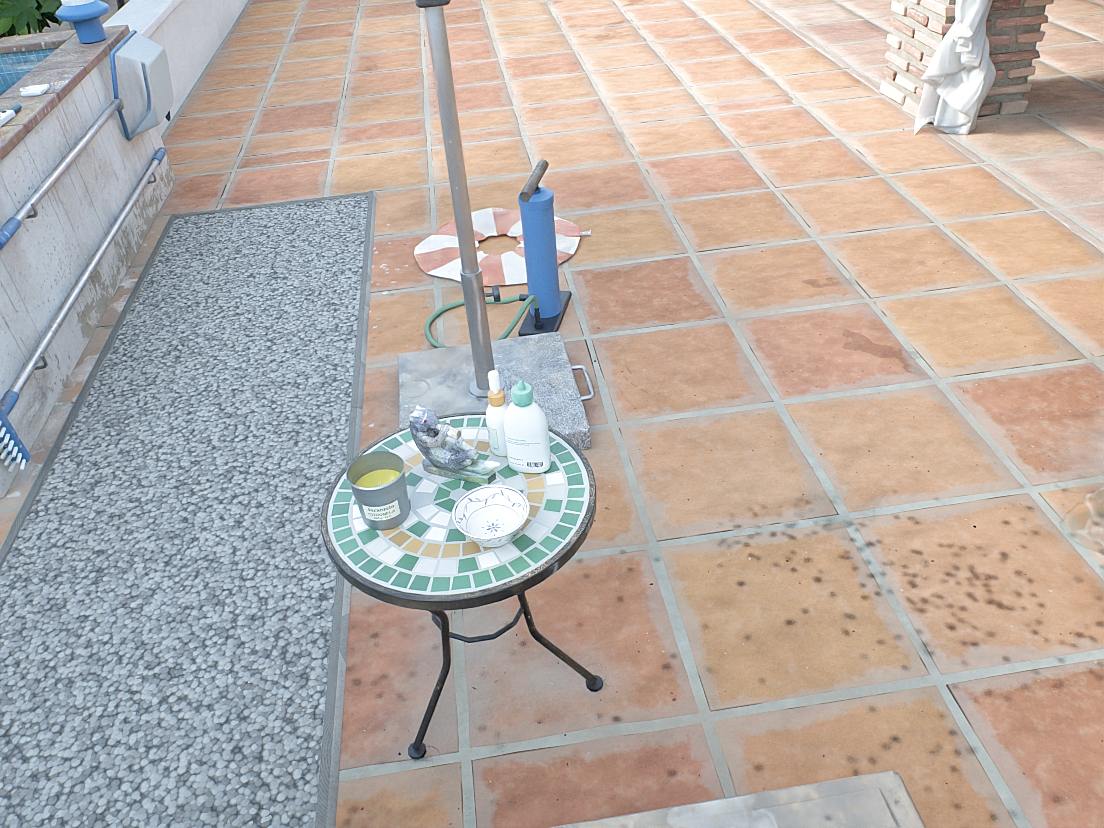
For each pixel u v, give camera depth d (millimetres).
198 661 1681
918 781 1399
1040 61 4167
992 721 1473
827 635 1635
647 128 3815
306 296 2808
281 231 3215
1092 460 1962
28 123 2445
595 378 2345
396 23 5634
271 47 5367
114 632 1753
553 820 1390
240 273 2969
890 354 2340
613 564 1813
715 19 5176
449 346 2522
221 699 1609
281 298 2809
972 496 1899
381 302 2754
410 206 3325
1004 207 2980
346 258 3004
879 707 1509
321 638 1705
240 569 1867
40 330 2395
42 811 1457
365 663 1656
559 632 1683
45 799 1474
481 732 1523
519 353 2348
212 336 2649
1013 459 1982
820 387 2246
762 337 2448
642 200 3225
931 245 2802
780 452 2056
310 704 1587
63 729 1581
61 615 1798
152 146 3467
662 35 4978
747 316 2543
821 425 2124
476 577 1206
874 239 2861
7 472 2142
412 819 1407
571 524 1275
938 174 3229
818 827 772
